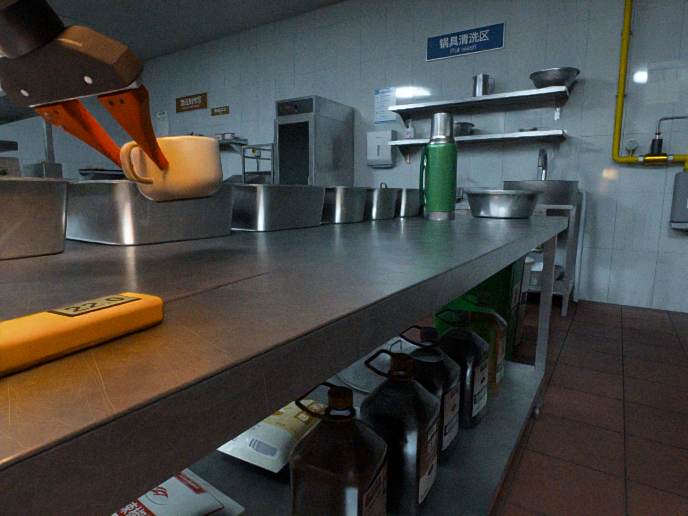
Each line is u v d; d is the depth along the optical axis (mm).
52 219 537
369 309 313
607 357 2271
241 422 210
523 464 1367
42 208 525
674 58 2993
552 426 1593
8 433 140
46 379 181
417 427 838
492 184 3801
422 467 863
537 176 3589
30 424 146
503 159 3723
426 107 3862
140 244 647
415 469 854
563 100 3410
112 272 428
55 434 140
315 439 729
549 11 3383
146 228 649
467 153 3889
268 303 310
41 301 312
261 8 4559
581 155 3390
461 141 3753
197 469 1034
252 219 876
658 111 3082
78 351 214
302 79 4803
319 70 4662
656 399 1801
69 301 313
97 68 303
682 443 1478
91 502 149
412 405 862
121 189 612
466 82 3813
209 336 238
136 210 630
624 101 3188
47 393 169
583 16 3261
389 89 4231
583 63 3302
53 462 137
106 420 152
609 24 3177
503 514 1152
